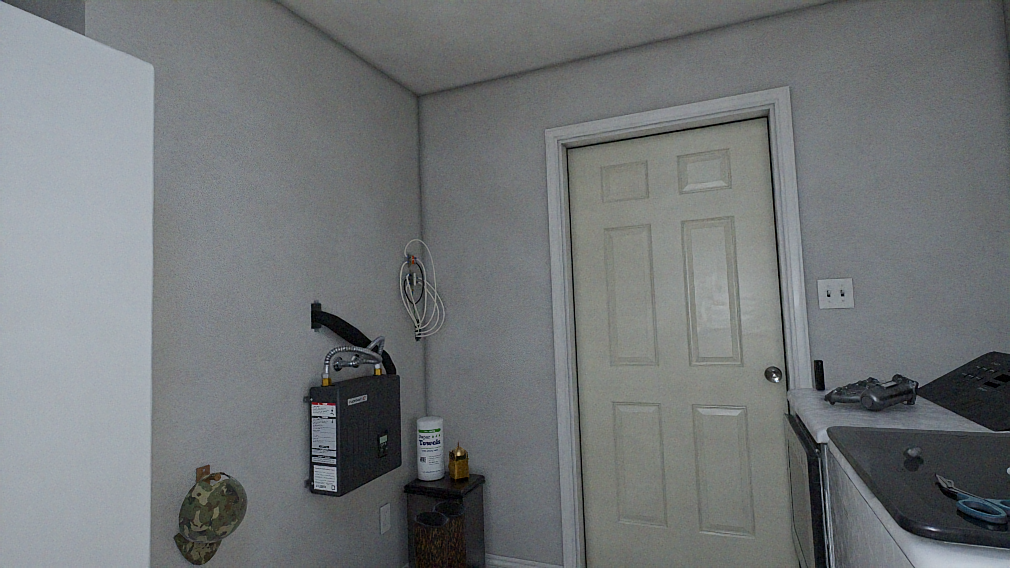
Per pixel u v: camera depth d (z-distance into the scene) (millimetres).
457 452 2417
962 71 1855
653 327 2331
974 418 1335
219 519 1417
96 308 948
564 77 2444
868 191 1949
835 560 1252
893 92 1933
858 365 1935
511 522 2442
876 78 1956
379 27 2083
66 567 882
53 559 866
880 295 1919
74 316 915
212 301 1573
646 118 2270
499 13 2017
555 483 2368
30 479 844
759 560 2117
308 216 1964
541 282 2440
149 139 1056
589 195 2468
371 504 2202
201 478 1496
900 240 1903
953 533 673
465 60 2383
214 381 1563
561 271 2393
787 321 2034
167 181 1466
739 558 2145
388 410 2113
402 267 2497
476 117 2618
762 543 2115
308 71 2011
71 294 913
